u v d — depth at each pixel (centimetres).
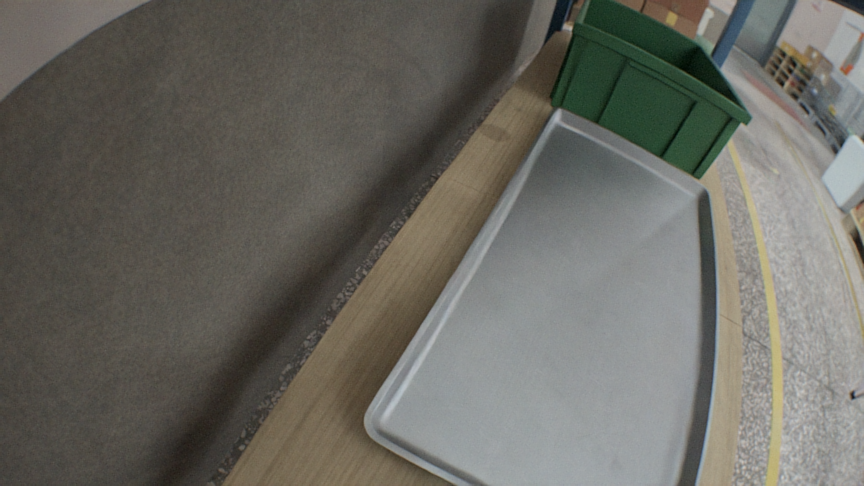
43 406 12.1
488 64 76.6
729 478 24.5
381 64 36.3
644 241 41.9
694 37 134.3
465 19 50.9
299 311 45.9
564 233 40.7
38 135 9.0
